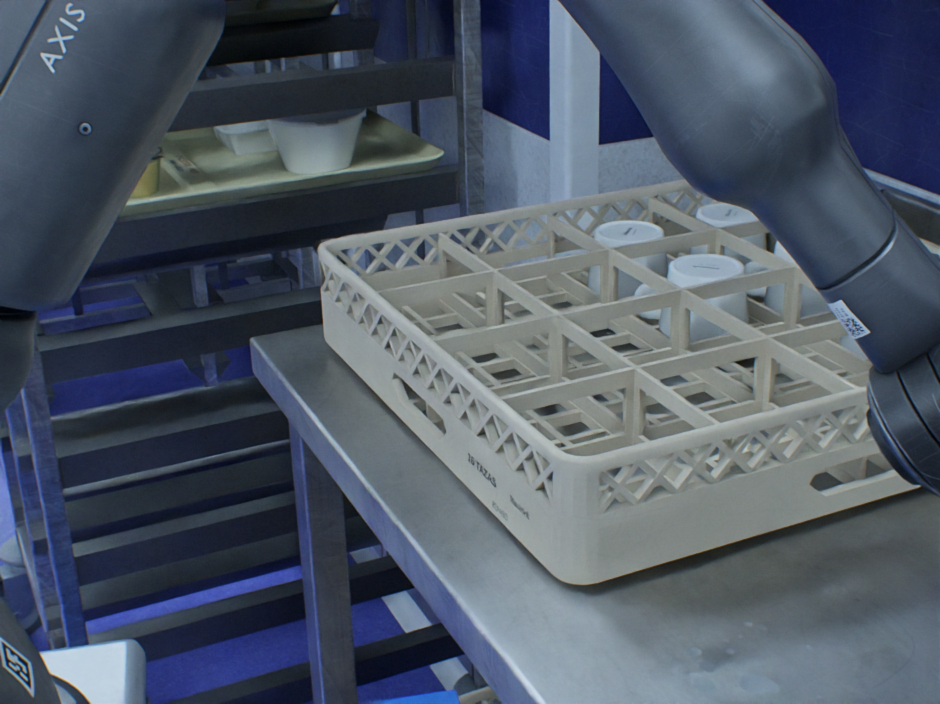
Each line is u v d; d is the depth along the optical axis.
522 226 1.353
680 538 0.910
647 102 0.386
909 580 0.896
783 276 1.197
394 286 1.309
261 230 1.557
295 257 3.372
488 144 1.732
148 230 1.499
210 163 1.682
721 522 0.922
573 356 1.249
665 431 1.040
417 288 1.179
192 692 2.231
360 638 2.358
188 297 2.766
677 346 1.173
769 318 1.249
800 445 0.930
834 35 1.439
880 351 0.396
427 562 0.934
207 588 2.081
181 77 0.415
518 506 0.933
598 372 1.145
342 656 1.419
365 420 1.137
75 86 0.395
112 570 1.631
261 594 1.759
